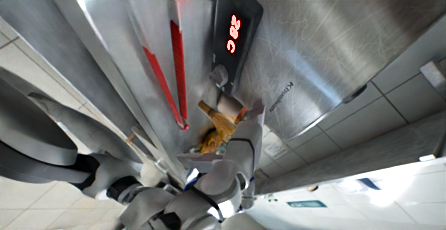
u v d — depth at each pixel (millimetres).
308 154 758
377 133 493
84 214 1472
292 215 1660
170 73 202
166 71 194
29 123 215
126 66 151
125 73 155
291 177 864
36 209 990
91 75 563
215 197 136
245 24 167
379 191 550
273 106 244
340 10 142
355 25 144
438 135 312
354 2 136
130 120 868
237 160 160
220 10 170
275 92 222
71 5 106
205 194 141
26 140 208
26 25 378
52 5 388
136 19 116
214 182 139
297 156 820
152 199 318
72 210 1286
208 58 242
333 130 576
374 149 461
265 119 292
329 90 185
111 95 676
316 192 996
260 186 1323
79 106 759
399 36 139
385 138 456
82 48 490
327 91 186
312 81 186
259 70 210
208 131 515
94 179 312
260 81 222
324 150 678
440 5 125
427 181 521
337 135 582
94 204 1487
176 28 148
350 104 472
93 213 1592
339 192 854
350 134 549
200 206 129
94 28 113
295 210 1485
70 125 415
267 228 3371
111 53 133
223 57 216
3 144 202
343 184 603
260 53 193
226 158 166
